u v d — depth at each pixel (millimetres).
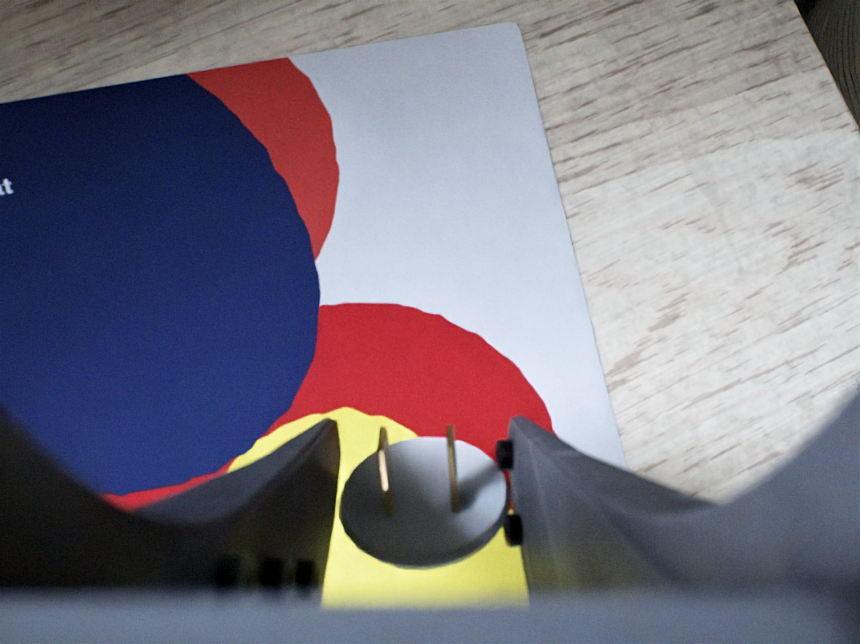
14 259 180
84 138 184
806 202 207
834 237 207
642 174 202
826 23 731
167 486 179
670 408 196
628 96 204
